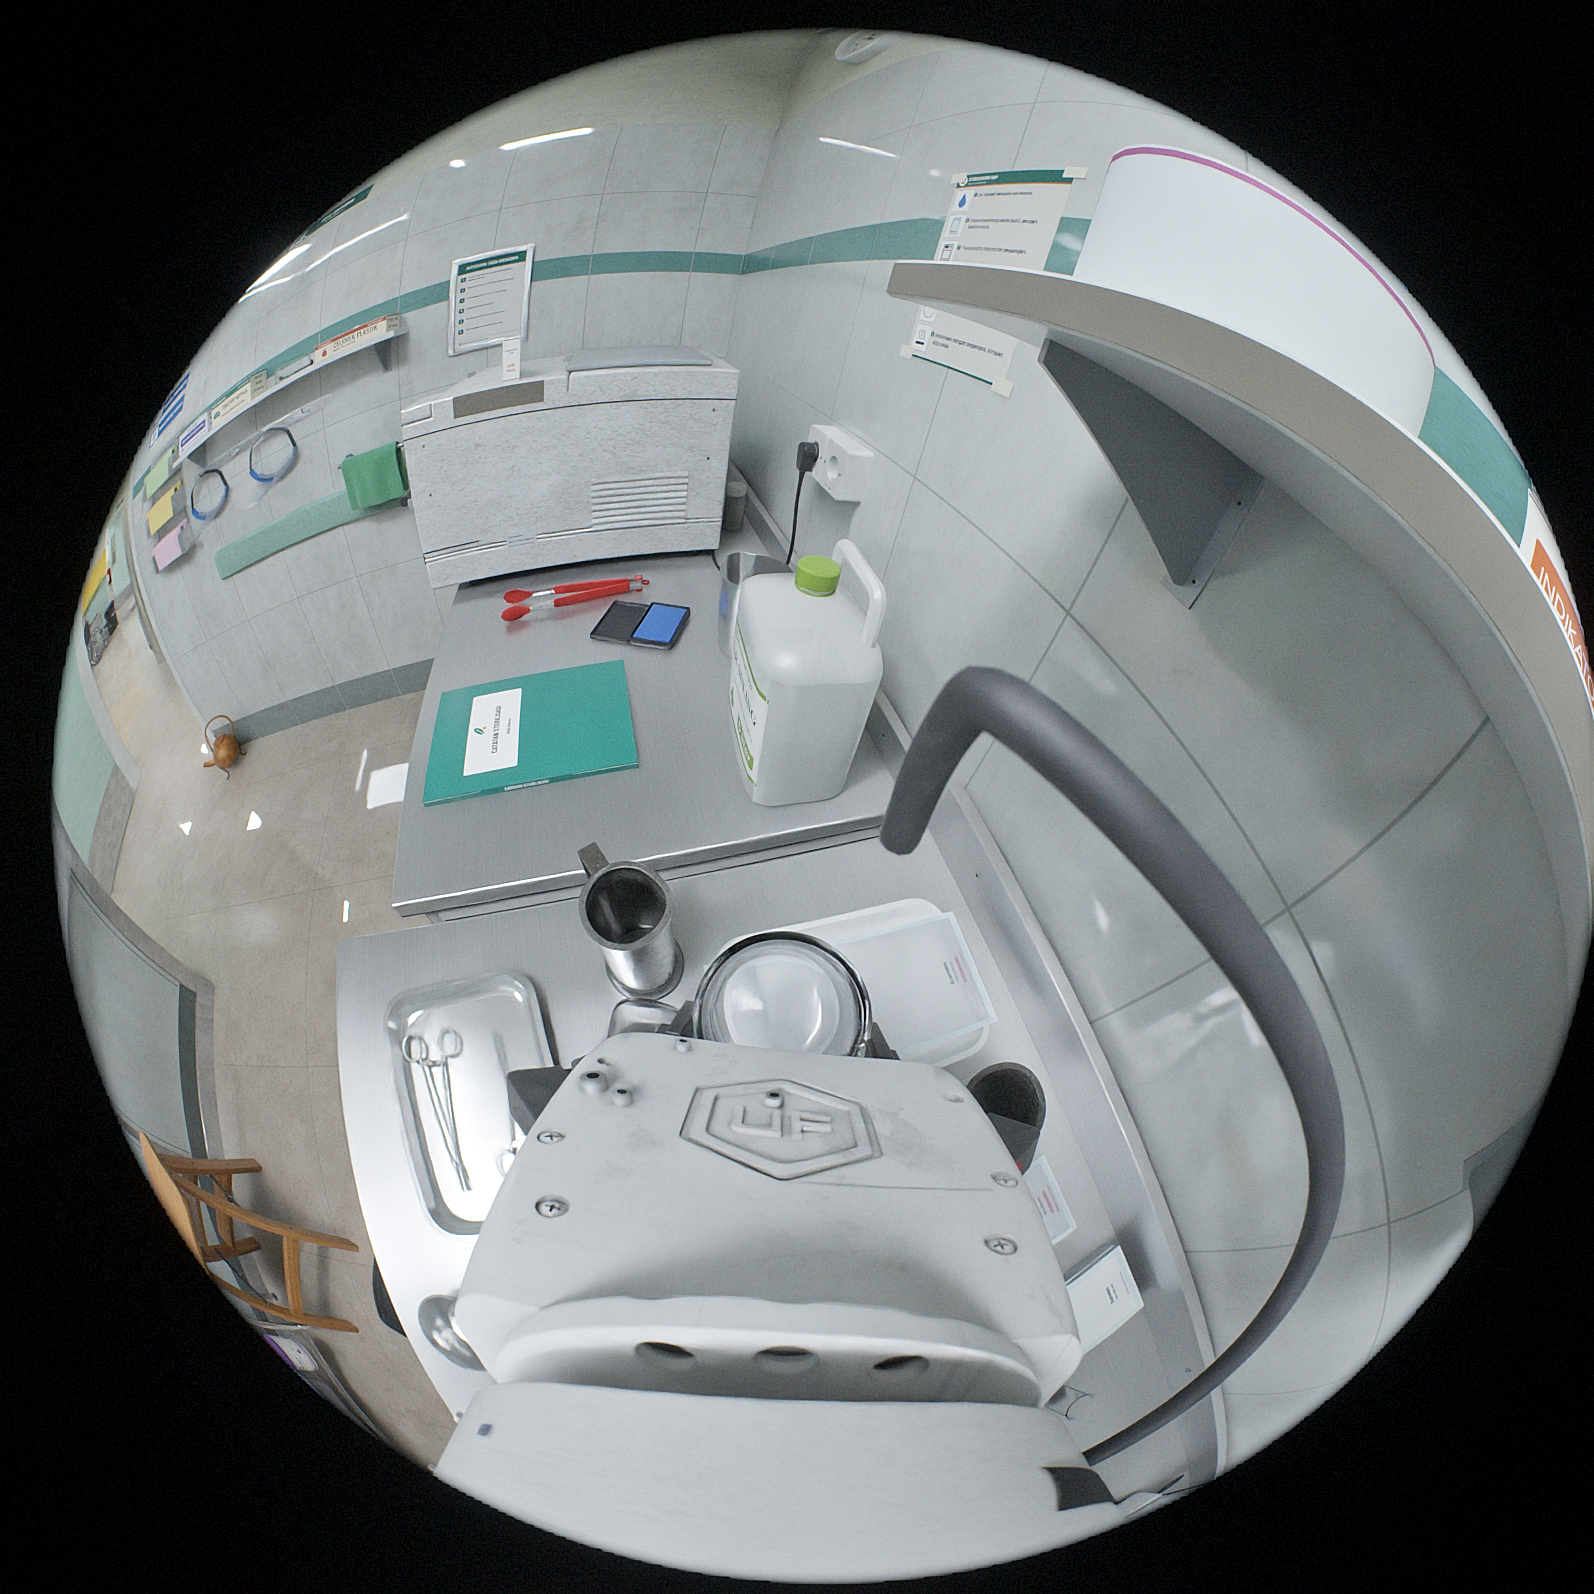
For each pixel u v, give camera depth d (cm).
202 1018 63.5
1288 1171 21.7
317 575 107.7
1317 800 22.6
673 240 78.8
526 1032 40.4
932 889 59.2
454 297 64.3
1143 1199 33.6
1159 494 21.6
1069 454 34.6
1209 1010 31.6
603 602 83.1
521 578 84.4
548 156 34.1
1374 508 5.0
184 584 62.7
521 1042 39.7
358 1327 36.7
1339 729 20.3
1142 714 35.5
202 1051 57.3
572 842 55.5
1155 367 8.4
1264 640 24.3
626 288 88.1
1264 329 6.3
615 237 71.6
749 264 87.6
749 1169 7.2
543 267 70.9
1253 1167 25.1
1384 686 16.7
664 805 61.1
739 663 58.2
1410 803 15.9
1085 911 44.6
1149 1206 32.8
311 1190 59.6
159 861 81.2
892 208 37.7
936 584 57.2
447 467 58.9
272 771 128.4
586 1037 41.9
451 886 48.5
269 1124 63.7
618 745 63.5
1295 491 14.4
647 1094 9.3
